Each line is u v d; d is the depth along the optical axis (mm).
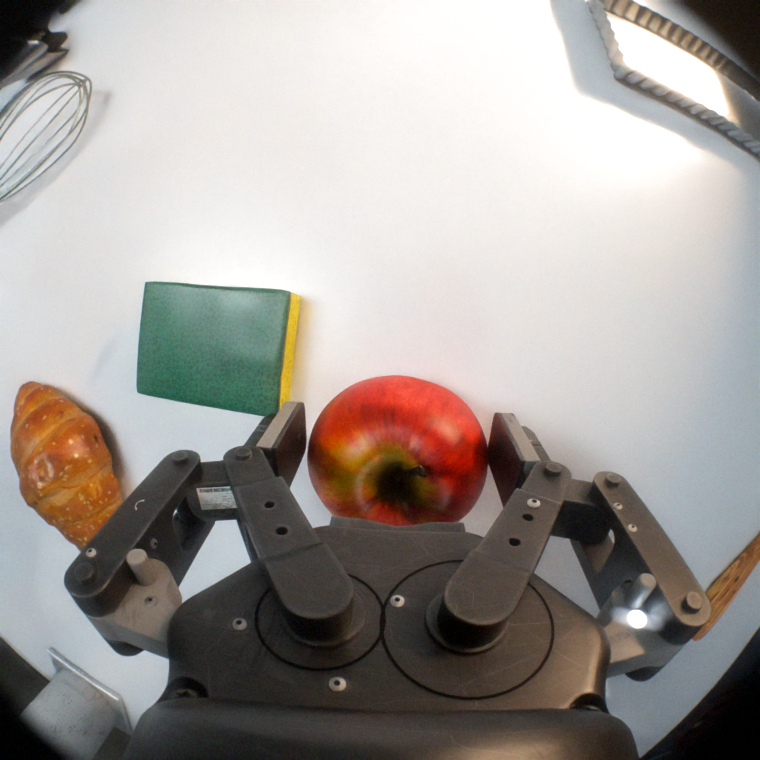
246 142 173
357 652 50
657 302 175
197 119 172
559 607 56
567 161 168
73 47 159
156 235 181
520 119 167
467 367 184
